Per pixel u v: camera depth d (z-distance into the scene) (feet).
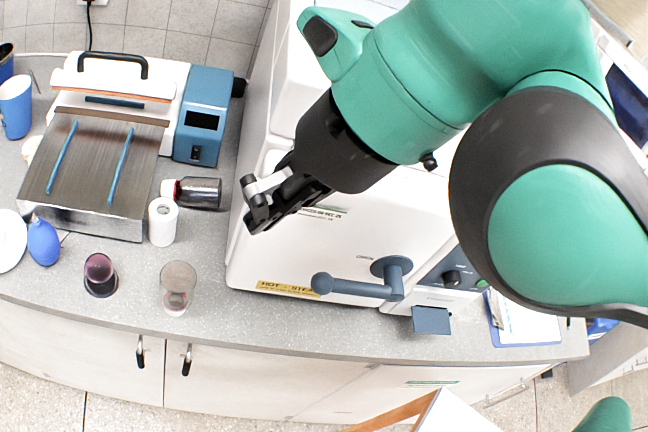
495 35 0.609
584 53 0.566
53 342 2.654
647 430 5.924
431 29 0.681
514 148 0.456
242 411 4.021
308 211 1.558
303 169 1.021
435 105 0.756
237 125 2.901
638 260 0.392
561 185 0.415
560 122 0.418
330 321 2.289
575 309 0.484
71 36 2.724
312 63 1.340
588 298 0.460
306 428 4.750
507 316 2.641
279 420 4.389
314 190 1.105
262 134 1.613
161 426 4.293
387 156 0.882
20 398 3.807
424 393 3.416
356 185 1.010
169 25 2.760
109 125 2.295
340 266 1.908
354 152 0.922
